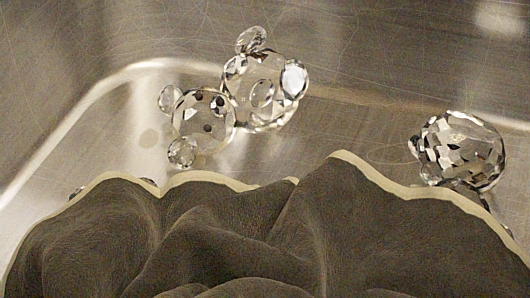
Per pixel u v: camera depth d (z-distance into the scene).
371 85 0.487
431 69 0.472
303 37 0.488
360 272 0.382
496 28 0.450
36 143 0.457
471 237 0.375
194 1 0.500
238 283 0.323
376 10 0.468
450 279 0.365
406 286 0.371
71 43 0.479
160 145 0.463
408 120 0.476
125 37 0.506
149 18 0.506
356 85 0.490
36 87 0.453
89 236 0.339
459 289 0.363
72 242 0.336
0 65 0.423
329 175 0.385
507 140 0.462
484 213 0.382
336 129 0.471
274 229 0.371
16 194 0.435
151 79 0.509
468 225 0.378
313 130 0.470
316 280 0.342
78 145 0.464
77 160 0.455
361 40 0.478
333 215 0.383
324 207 0.381
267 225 0.393
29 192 0.436
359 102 0.488
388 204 0.396
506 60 0.456
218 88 0.501
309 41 0.488
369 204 0.393
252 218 0.384
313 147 0.460
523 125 0.466
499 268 0.373
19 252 0.363
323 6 0.476
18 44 0.435
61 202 0.430
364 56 0.481
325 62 0.490
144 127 0.475
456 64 0.466
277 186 0.395
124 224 0.347
